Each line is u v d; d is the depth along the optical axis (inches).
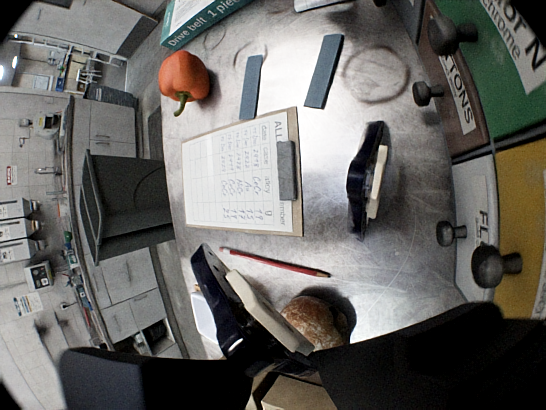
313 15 7.29
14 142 43.63
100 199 29.33
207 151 11.60
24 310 42.13
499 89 1.97
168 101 13.64
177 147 13.41
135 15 61.50
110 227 32.28
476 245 3.98
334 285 8.71
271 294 10.63
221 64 10.52
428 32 2.51
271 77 8.98
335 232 8.44
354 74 7.02
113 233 34.51
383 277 7.53
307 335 7.30
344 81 7.27
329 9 6.84
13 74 103.84
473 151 3.80
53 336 49.80
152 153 77.71
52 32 44.87
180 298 80.22
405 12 4.50
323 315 7.80
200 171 12.11
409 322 7.01
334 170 8.13
